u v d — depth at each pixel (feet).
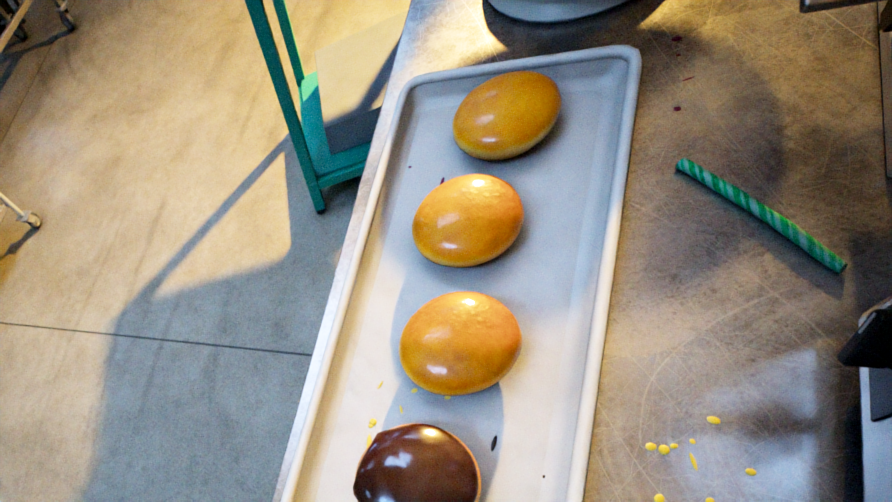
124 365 5.649
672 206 1.087
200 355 5.263
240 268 5.477
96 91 8.076
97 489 5.170
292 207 5.494
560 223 1.163
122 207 6.707
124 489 5.034
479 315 1.030
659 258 1.060
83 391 5.759
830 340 0.898
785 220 0.972
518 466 1.016
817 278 0.938
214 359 5.170
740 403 0.917
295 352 4.808
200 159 6.417
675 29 1.234
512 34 1.428
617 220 1.045
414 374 1.081
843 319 0.901
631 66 1.162
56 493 5.371
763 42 1.136
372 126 4.587
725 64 1.153
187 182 6.356
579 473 0.909
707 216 1.052
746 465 0.882
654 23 1.262
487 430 1.065
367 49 4.724
